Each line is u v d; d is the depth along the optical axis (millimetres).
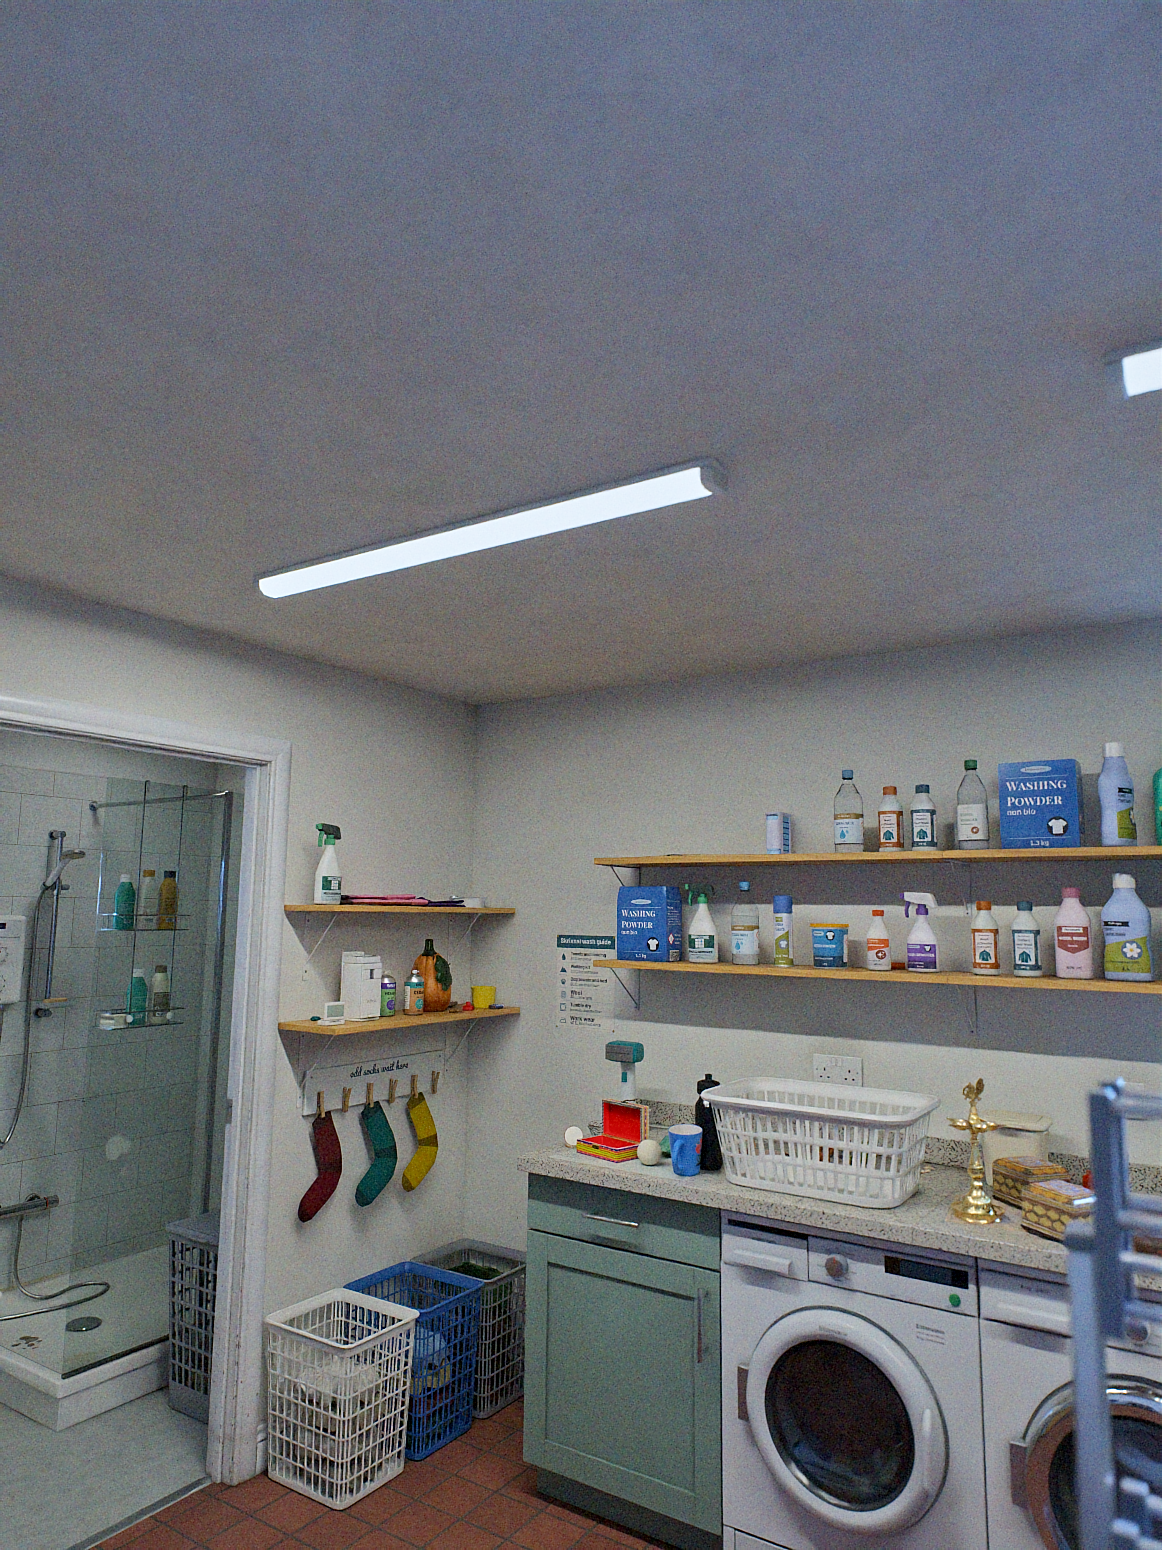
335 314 1354
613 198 1127
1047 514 1994
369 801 3415
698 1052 3237
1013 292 1287
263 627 2871
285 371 1499
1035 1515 2029
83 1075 4125
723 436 1686
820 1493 2274
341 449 1752
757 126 1021
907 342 1402
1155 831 2608
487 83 973
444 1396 3021
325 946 3213
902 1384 2193
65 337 1417
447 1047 3652
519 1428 3128
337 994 3241
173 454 1780
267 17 904
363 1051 3317
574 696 3675
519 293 1303
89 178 1107
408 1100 3439
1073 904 2556
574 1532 2608
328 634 2935
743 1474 2407
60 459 1805
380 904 3235
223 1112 4439
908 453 1739
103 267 1261
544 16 899
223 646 2967
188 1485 2791
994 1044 2758
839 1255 2333
